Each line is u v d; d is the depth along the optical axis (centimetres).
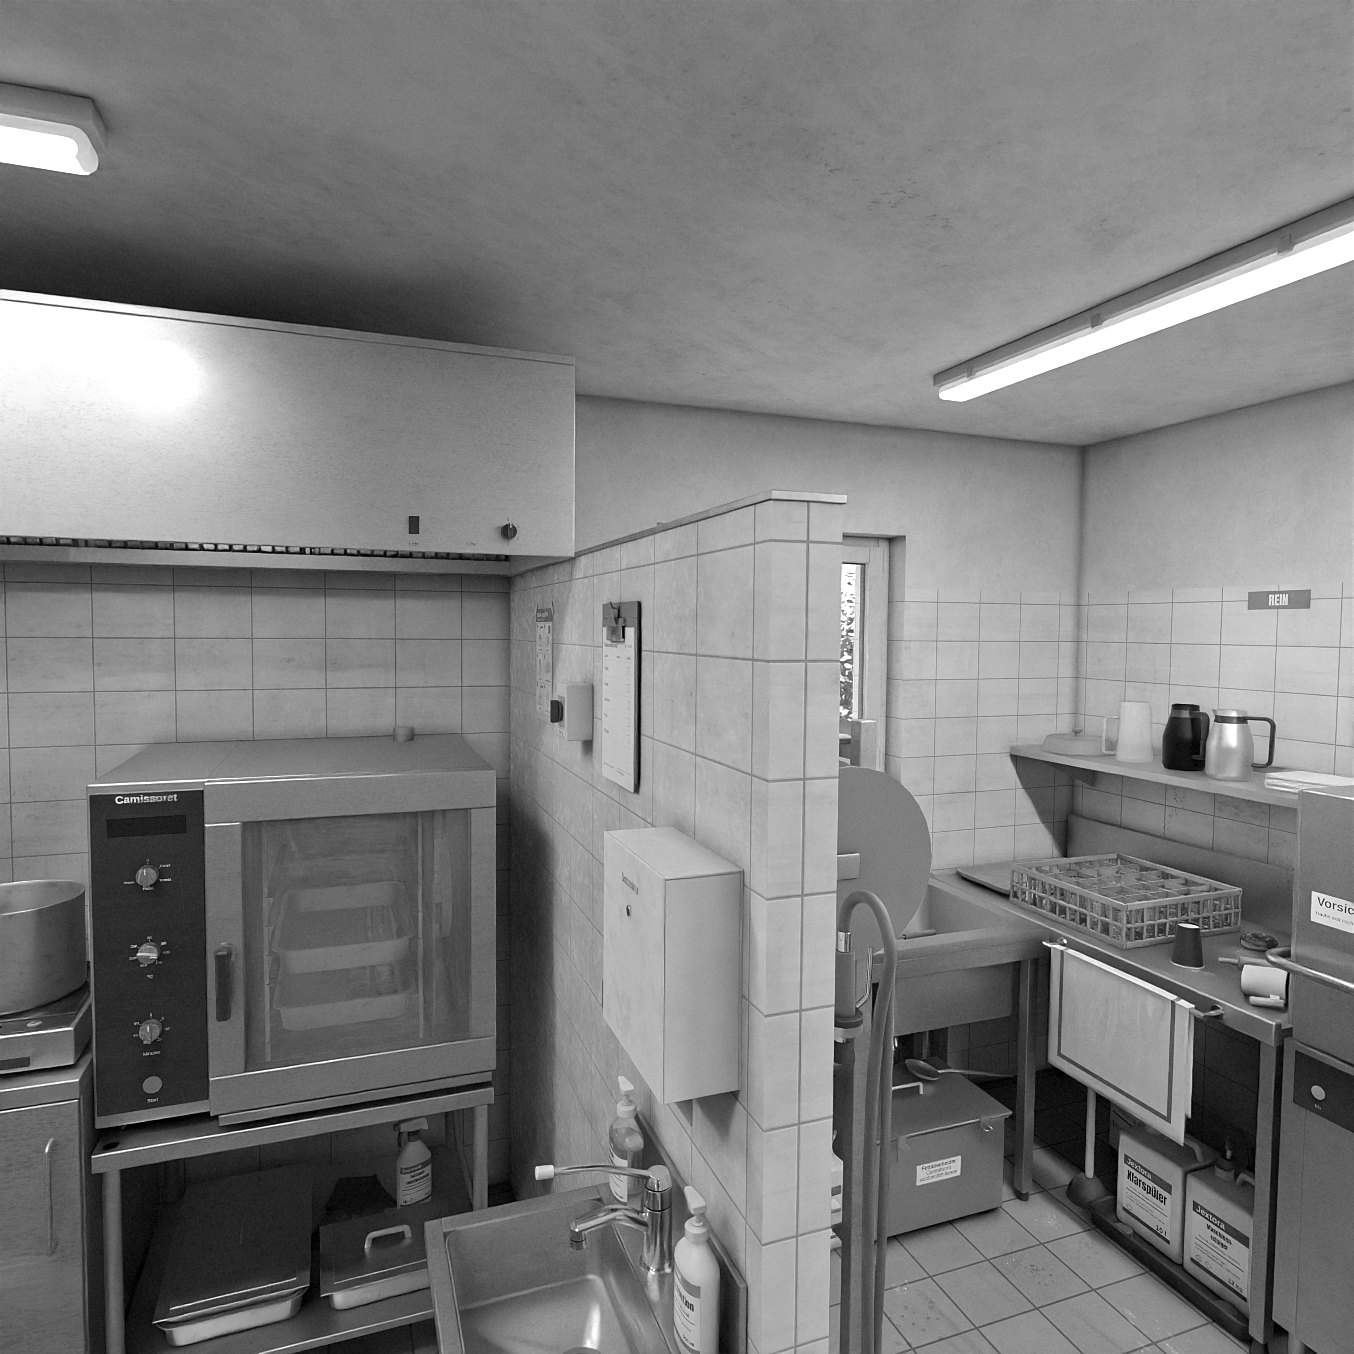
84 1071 188.4
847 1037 131.1
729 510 121.6
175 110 132.5
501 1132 295.7
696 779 135.0
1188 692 323.0
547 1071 238.8
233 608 260.2
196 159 146.4
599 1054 188.9
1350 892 202.8
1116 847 350.2
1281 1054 222.4
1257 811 298.9
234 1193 245.2
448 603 281.5
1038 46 116.3
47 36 116.0
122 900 191.8
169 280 198.2
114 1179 191.2
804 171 148.6
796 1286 117.0
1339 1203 205.3
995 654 357.2
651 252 181.2
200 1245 224.6
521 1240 151.0
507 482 197.2
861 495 332.1
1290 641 287.9
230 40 116.5
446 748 249.9
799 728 113.2
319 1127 204.0
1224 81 123.3
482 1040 215.9
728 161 145.7
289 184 154.5
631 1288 138.3
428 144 141.3
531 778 255.9
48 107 127.7
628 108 131.0
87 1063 191.4
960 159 144.4
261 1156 270.0
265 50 118.5
